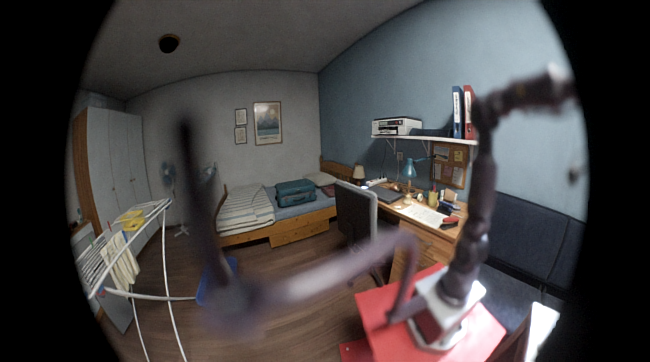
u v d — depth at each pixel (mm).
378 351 298
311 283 126
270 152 2752
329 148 2930
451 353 195
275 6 980
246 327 75
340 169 2576
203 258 72
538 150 302
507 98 117
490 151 197
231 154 2396
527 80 61
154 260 1060
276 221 1755
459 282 239
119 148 744
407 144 1418
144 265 886
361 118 1994
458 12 551
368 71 1701
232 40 1312
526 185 418
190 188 65
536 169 331
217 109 2123
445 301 257
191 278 1082
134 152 1132
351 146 2296
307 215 1917
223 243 88
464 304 218
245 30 1218
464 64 712
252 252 1686
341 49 1985
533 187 359
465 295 225
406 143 1428
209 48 1266
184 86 1693
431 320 256
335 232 2111
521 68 283
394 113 1496
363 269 150
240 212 1520
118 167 734
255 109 2464
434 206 946
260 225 1608
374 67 1598
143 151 1414
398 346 296
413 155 1372
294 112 2840
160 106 1494
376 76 1606
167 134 1683
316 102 3022
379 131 1318
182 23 643
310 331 836
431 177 1210
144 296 251
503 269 517
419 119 1191
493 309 313
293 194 1889
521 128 416
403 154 1483
